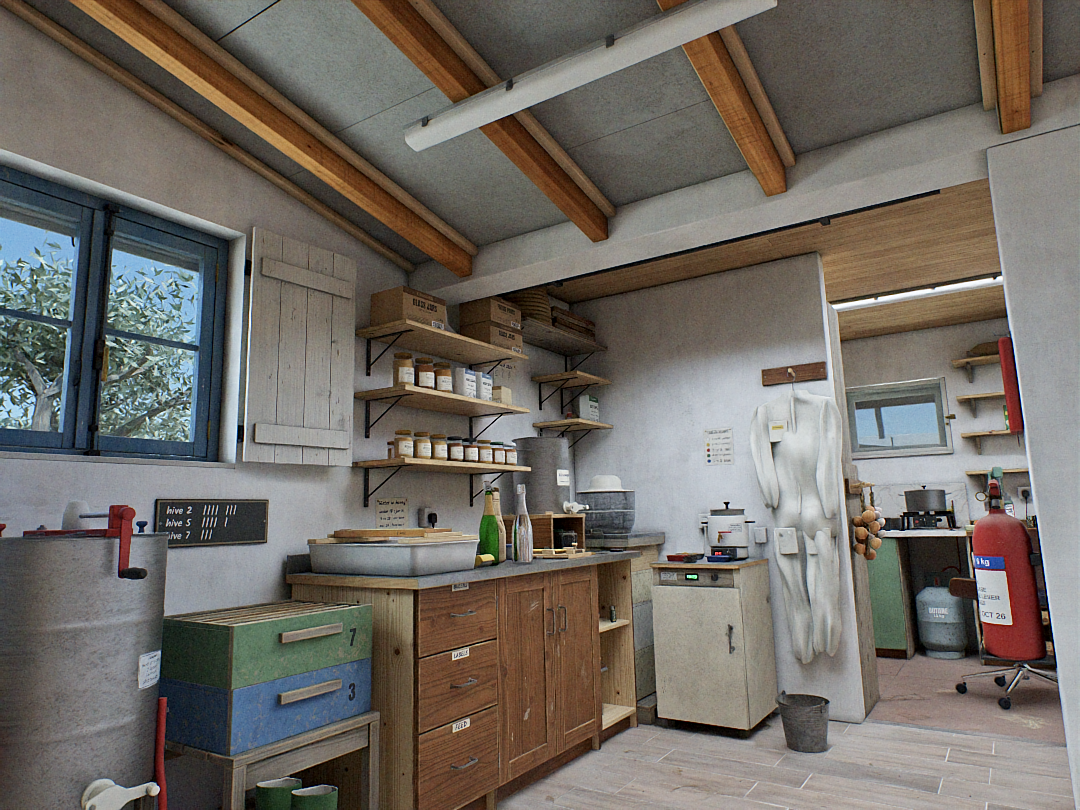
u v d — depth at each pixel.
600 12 1.979
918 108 2.212
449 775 2.367
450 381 3.203
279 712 2.028
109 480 2.211
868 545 3.745
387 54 2.190
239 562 2.547
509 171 2.686
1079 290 1.972
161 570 1.809
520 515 2.925
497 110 2.118
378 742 2.275
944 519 5.401
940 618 4.947
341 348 2.954
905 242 3.792
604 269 3.274
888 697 3.968
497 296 3.656
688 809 2.541
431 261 3.384
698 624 3.453
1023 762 2.919
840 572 3.619
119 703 1.643
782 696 3.294
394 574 2.436
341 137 2.583
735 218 2.616
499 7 1.992
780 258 3.985
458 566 2.578
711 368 4.138
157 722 1.785
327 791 1.891
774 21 1.958
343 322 2.978
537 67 2.026
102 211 2.389
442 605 2.430
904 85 2.130
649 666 3.861
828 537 3.558
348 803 2.387
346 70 2.268
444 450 3.100
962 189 3.173
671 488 4.183
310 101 2.418
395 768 2.293
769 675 3.603
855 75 2.111
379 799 2.314
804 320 3.876
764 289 4.021
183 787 2.295
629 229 2.800
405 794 2.257
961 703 3.811
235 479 2.570
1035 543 3.720
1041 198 2.049
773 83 2.167
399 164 2.703
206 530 2.447
